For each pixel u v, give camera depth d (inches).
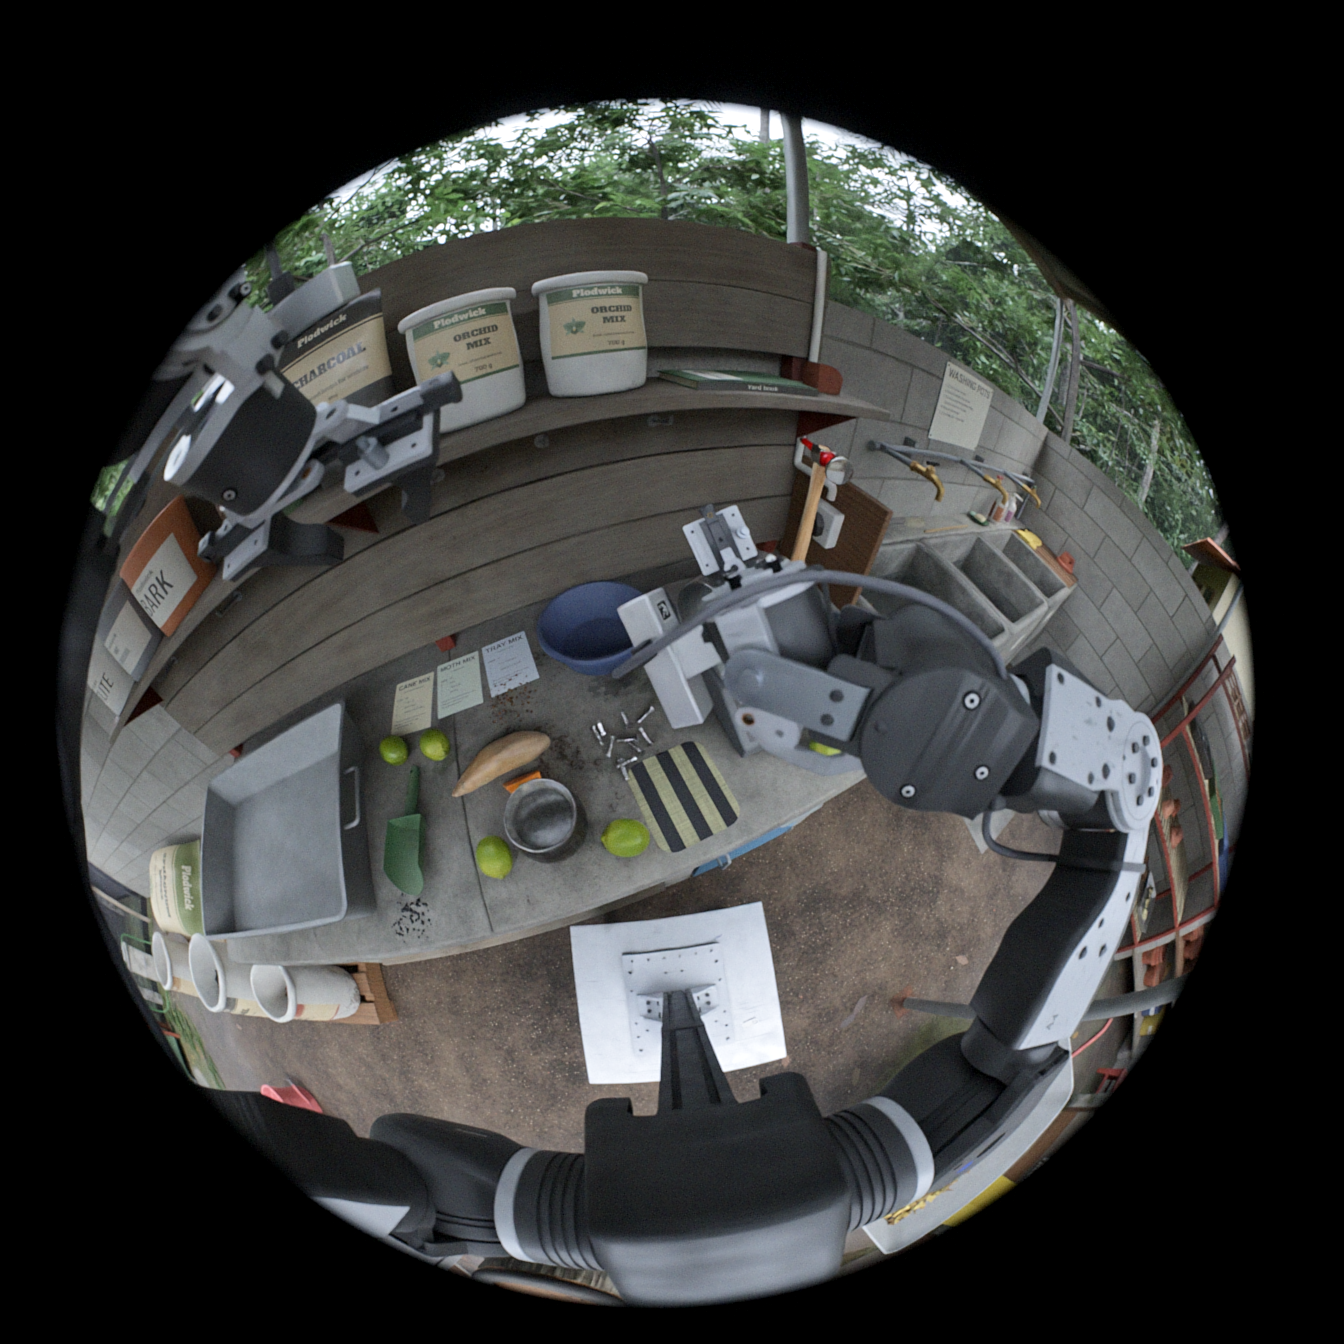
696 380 14.09
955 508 43.74
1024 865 41.42
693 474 25.72
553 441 19.79
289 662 21.31
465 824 21.81
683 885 47.54
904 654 4.99
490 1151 2.96
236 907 14.84
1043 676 3.86
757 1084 30.20
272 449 2.24
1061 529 40.23
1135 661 28.80
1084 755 3.08
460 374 10.32
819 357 18.82
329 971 28.44
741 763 23.86
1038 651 4.12
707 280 12.54
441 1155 2.23
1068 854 4.07
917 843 47.76
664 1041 13.04
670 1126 4.41
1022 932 3.98
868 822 50.71
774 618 5.61
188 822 24.36
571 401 13.71
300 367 6.10
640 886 19.87
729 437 23.77
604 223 7.72
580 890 19.64
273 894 16.74
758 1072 31.36
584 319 10.33
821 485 16.92
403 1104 23.42
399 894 18.78
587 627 30.90
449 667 29.26
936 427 28.90
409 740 25.33
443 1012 35.45
